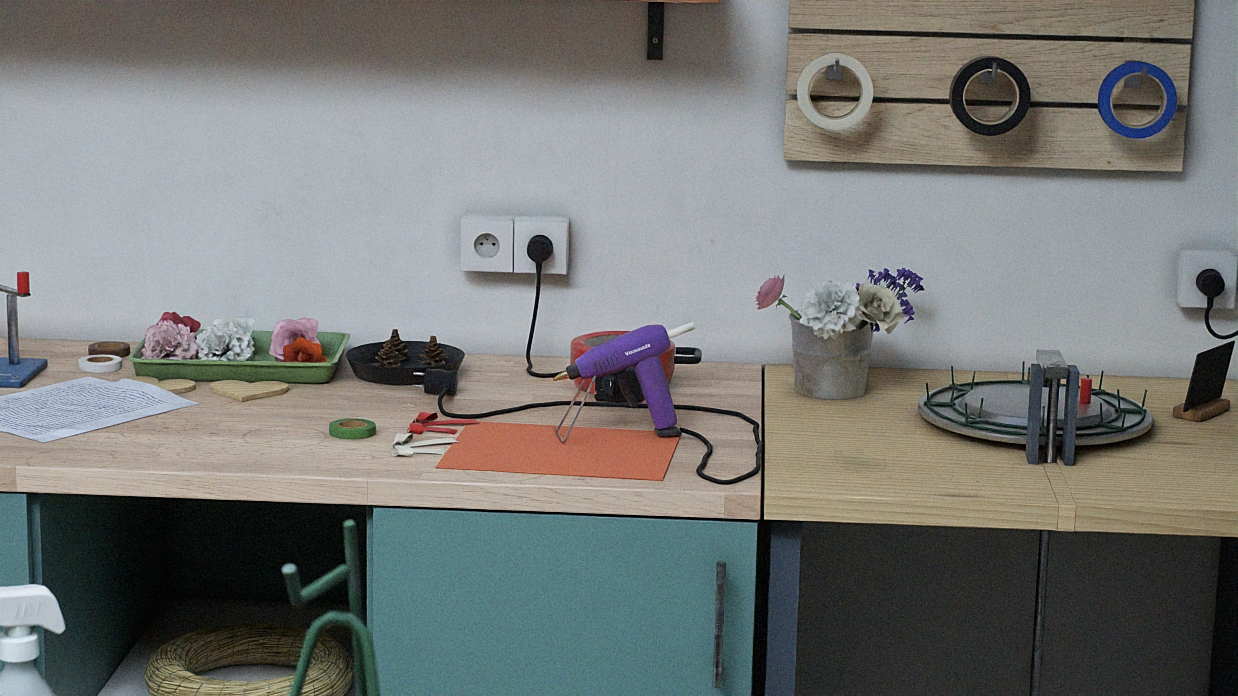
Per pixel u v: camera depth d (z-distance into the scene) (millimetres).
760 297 3629
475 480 3166
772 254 3794
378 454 3276
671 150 3767
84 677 3474
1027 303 3788
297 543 3936
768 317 3817
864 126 3711
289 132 3797
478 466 3222
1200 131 3712
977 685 3933
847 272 3794
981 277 3783
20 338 3892
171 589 3967
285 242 3837
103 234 3852
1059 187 3744
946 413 3459
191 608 3916
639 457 3281
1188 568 3868
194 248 3848
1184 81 3667
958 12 3664
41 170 3835
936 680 3935
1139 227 3750
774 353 3830
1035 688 3379
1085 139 3695
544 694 3218
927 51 3680
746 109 3746
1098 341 3794
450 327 3852
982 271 3780
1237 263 3712
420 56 3758
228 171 3817
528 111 3767
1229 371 3792
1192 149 3719
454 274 3832
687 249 3801
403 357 3759
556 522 3164
